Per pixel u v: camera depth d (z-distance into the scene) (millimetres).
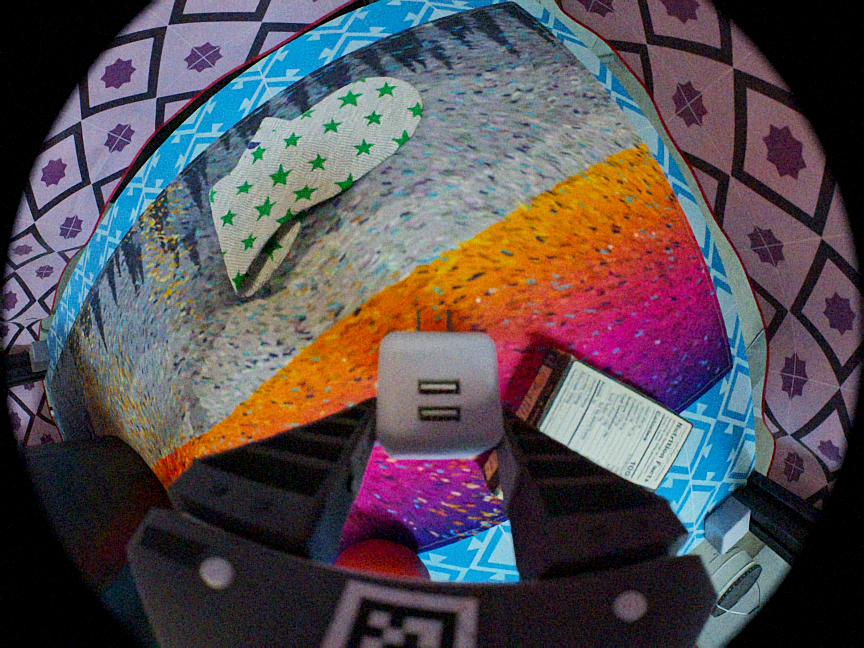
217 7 101
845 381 73
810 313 109
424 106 178
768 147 86
